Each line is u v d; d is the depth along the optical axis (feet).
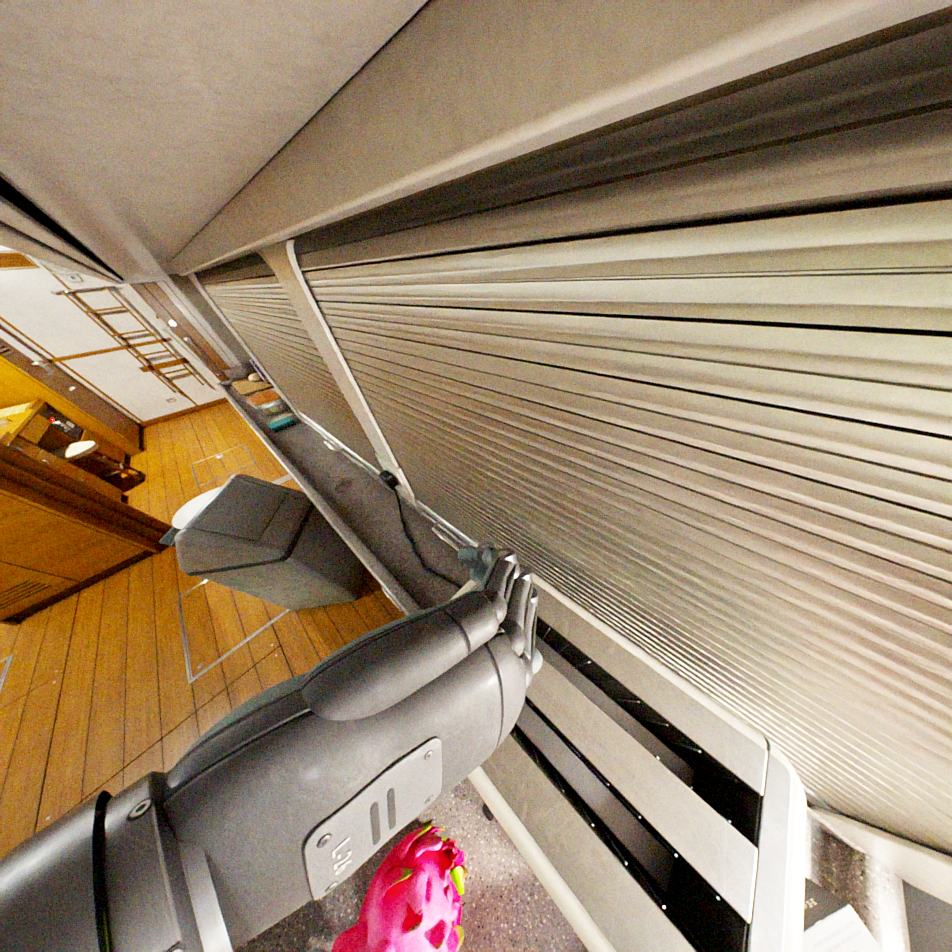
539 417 0.604
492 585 0.413
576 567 0.957
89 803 0.193
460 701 0.303
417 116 0.308
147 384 10.400
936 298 0.215
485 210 0.417
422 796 0.279
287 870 0.201
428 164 0.334
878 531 0.333
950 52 0.171
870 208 0.210
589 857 0.531
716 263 0.282
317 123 0.405
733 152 0.243
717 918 0.515
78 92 0.306
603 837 0.610
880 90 0.189
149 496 7.168
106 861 0.164
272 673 3.732
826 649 0.487
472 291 0.510
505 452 0.790
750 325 0.295
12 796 2.961
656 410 0.422
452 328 0.620
